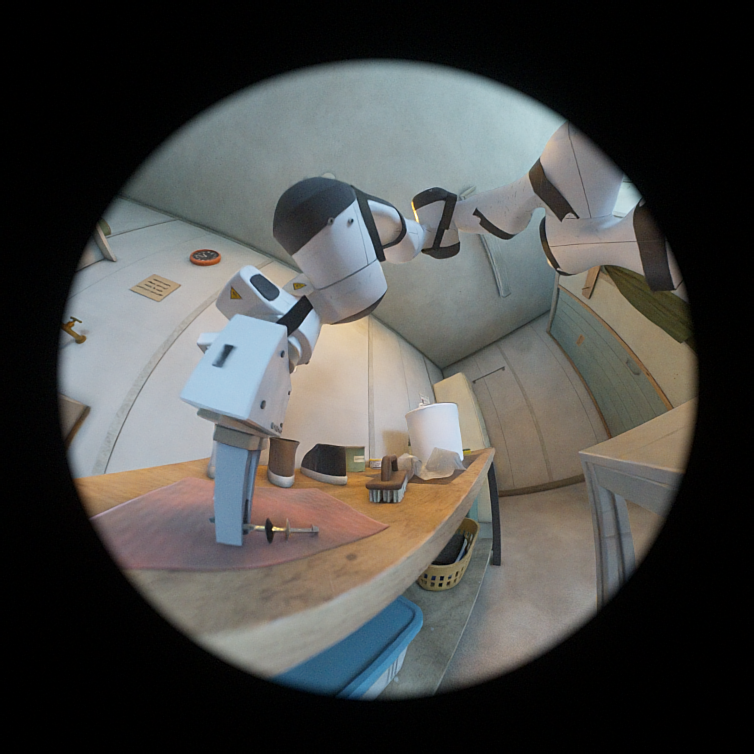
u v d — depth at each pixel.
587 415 0.549
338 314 0.167
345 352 0.958
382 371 1.171
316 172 0.296
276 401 0.103
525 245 0.568
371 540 0.077
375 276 0.134
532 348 1.303
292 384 0.606
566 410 0.785
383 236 0.186
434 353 2.154
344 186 0.053
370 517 0.123
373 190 0.459
